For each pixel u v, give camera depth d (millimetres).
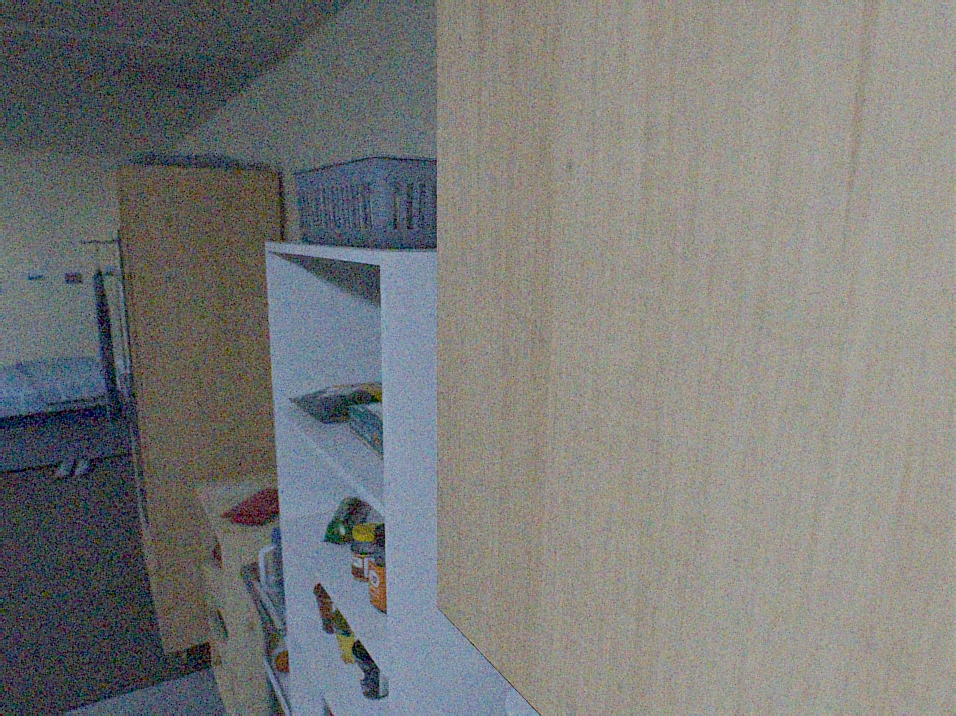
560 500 554
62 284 5775
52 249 5686
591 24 465
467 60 612
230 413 2635
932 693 308
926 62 285
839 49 317
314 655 1470
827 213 332
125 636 2896
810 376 349
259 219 2554
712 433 409
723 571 412
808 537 359
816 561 356
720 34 375
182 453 2564
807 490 357
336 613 1451
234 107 3201
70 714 2414
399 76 1598
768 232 362
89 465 4852
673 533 446
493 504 651
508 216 579
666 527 451
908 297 302
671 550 449
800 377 354
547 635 591
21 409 4675
